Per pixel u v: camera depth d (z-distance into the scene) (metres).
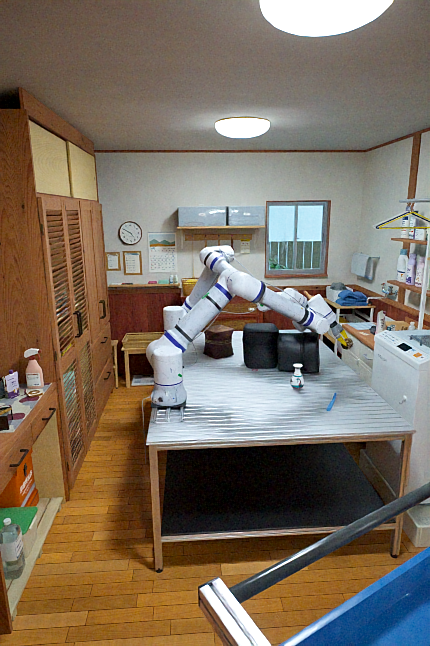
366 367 3.247
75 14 1.388
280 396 2.499
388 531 2.488
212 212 4.559
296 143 4.037
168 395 2.323
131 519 2.605
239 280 2.375
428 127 3.325
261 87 2.218
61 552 2.357
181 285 4.730
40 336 2.494
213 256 3.028
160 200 4.493
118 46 1.657
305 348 2.754
